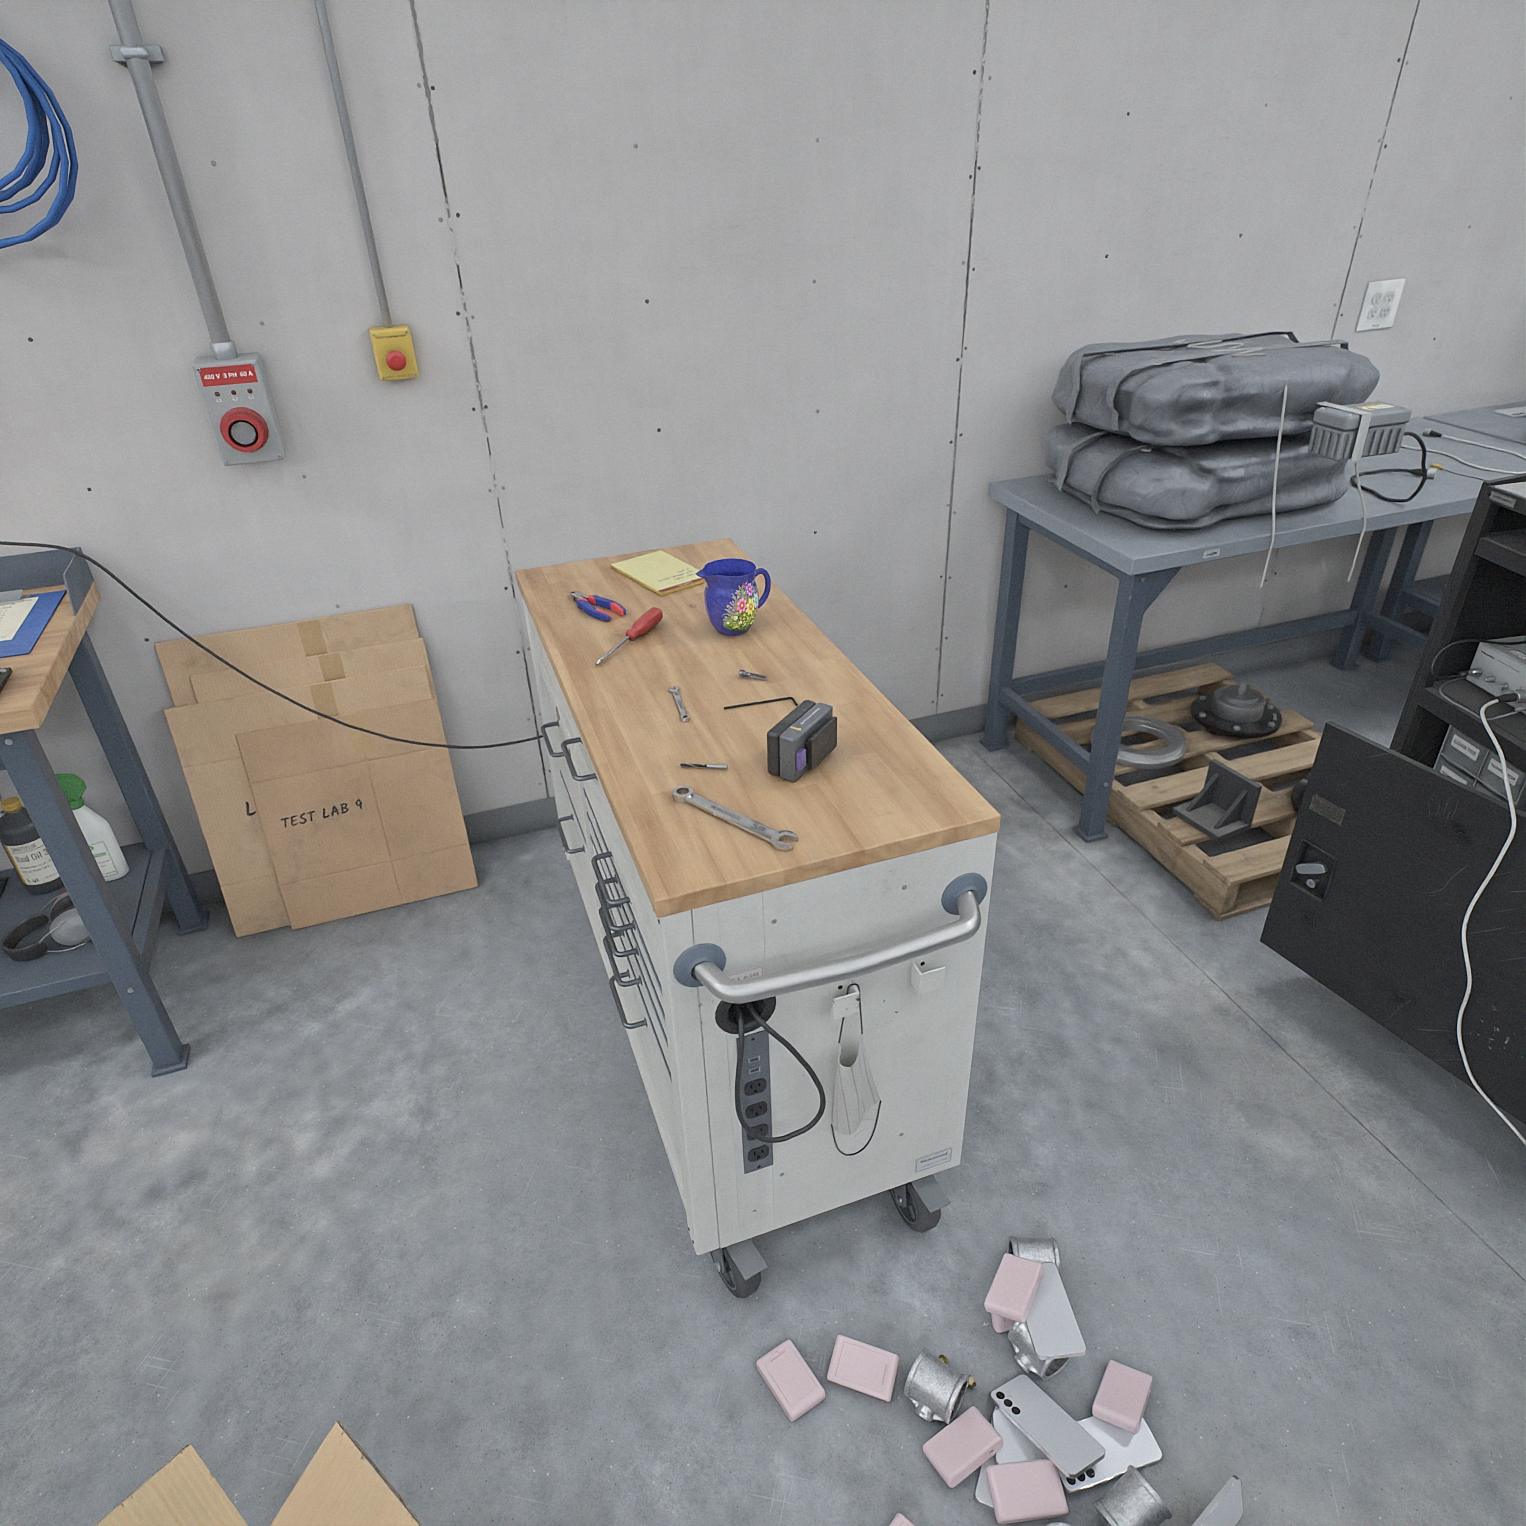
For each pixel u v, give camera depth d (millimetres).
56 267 1962
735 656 1831
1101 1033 2245
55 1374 1702
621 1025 2304
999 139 2433
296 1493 1265
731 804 1441
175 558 2276
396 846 2631
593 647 1878
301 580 2389
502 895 2701
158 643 2344
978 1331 1712
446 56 2003
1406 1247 1818
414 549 2440
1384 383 3191
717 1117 1517
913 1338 1705
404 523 2403
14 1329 1768
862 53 2246
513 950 2521
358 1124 2099
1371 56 2649
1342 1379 1637
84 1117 2137
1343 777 1931
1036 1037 2241
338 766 2533
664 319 2376
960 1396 1616
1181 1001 2318
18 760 1814
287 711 2465
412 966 2484
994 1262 1812
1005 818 2926
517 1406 1635
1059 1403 1616
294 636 2431
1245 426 2353
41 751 1853
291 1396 1659
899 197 2421
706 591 1865
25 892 2352
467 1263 1839
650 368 2419
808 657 1820
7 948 2141
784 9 2156
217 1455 1591
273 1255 1864
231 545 2301
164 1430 1624
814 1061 1529
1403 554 3474
